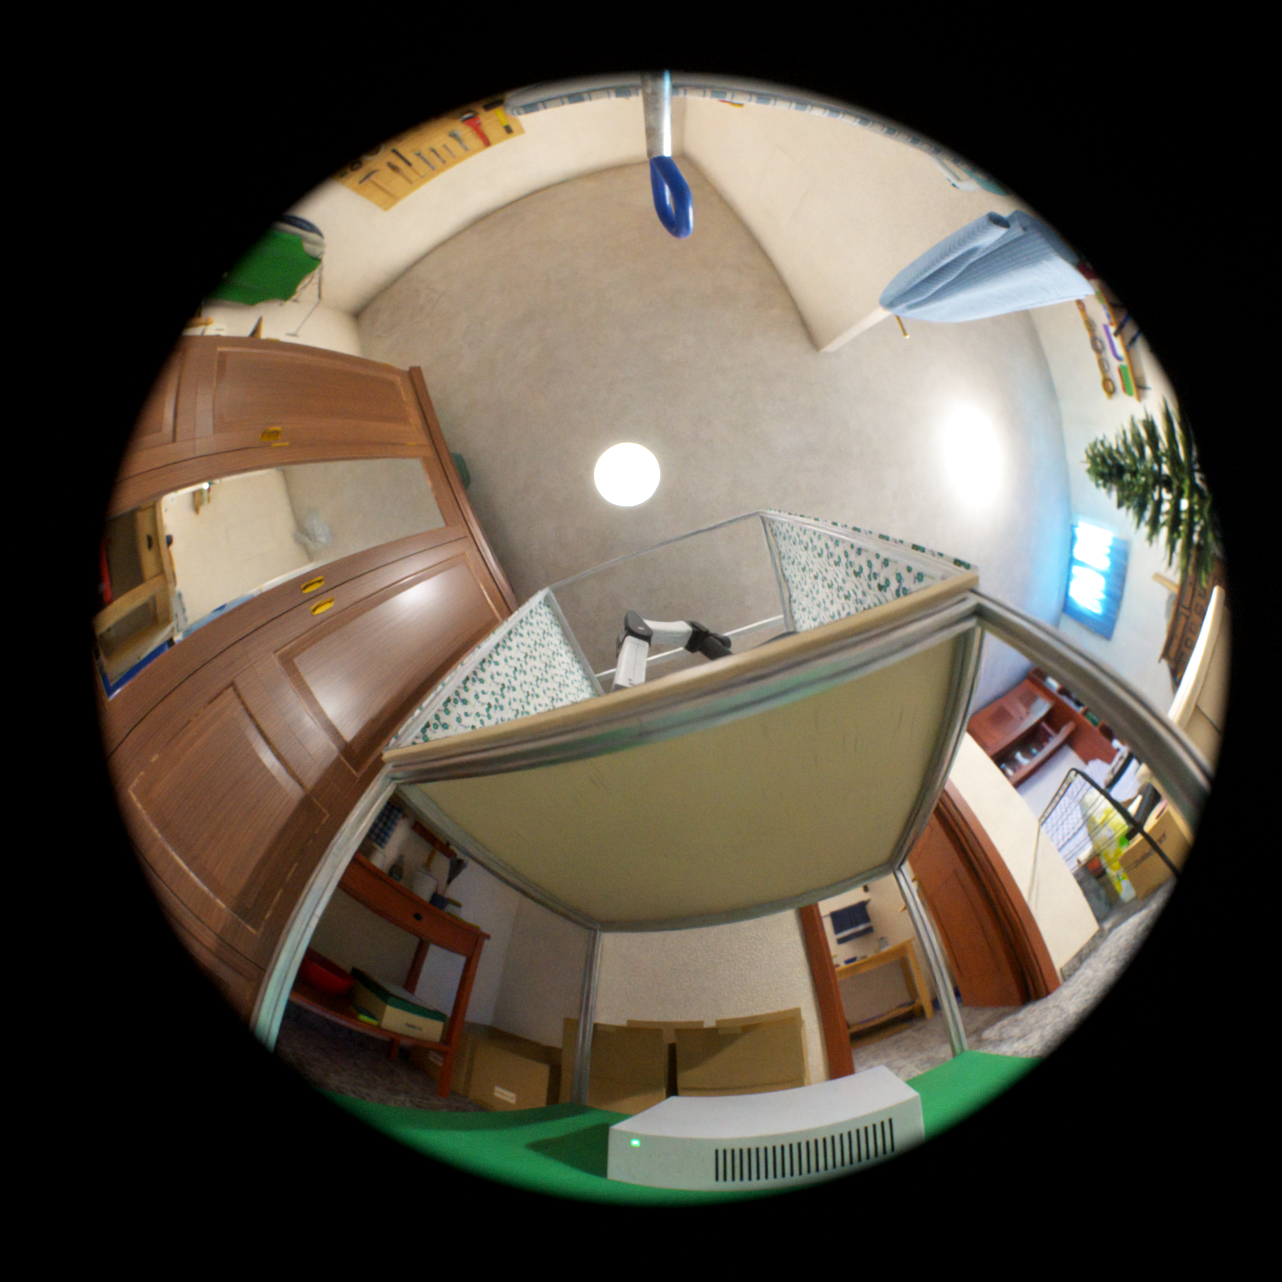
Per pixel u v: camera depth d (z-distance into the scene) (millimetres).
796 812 426
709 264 910
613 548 1671
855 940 1404
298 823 293
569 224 715
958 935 655
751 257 861
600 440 1416
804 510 1556
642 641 718
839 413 1295
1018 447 1135
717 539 1645
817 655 289
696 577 1739
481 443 1385
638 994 776
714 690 306
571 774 382
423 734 549
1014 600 1708
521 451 1423
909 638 258
